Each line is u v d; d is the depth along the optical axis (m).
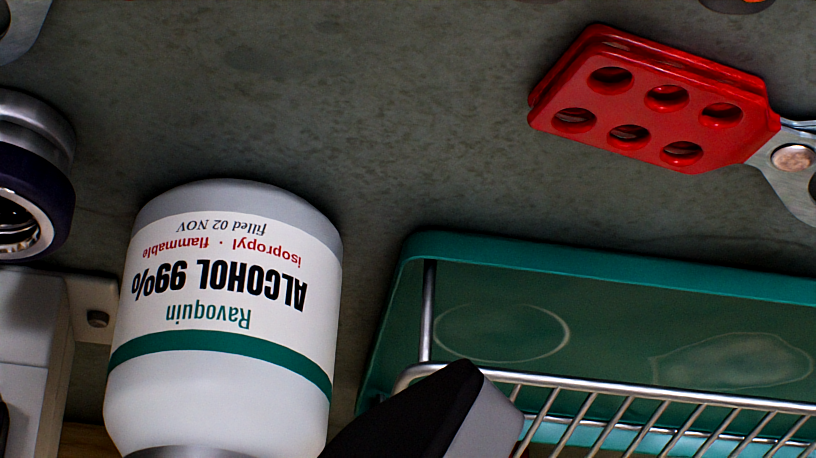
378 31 0.362
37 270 0.473
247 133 0.403
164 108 0.395
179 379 0.387
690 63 0.360
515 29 0.358
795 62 0.362
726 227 0.430
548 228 0.437
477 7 0.352
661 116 0.369
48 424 0.463
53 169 0.385
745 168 0.403
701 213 0.425
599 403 0.535
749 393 0.522
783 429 0.547
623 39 0.354
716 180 0.409
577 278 0.457
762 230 0.431
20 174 0.376
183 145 0.410
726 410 0.535
